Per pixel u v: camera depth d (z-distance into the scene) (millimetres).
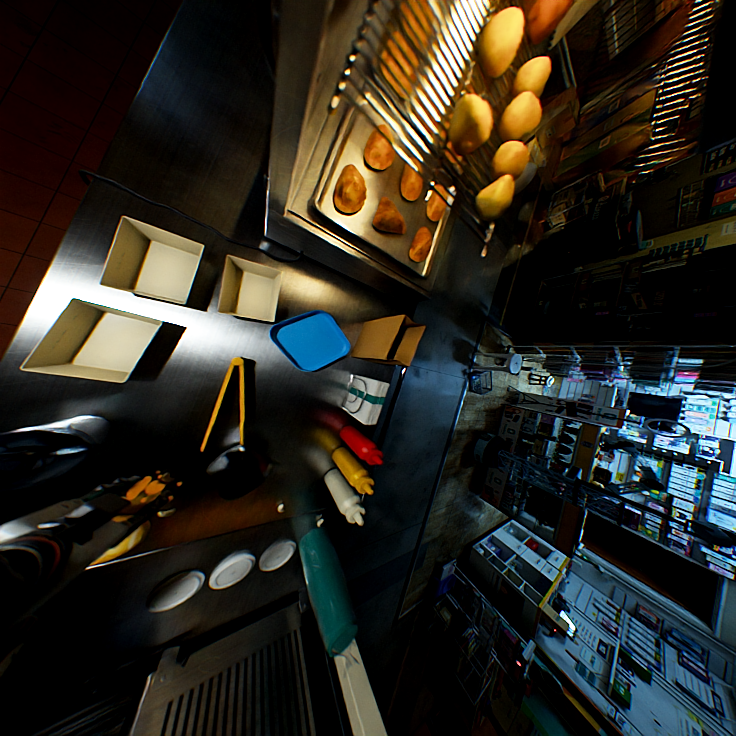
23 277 760
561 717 3414
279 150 217
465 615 2366
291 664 411
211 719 335
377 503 1926
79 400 296
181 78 315
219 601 432
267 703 360
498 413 3161
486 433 2898
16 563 131
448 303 2168
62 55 752
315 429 508
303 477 505
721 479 2563
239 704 354
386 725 2442
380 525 1983
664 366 1800
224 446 404
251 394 420
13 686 293
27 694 301
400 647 2416
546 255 3490
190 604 403
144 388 332
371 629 2088
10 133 714
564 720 3382
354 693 338
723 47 112
